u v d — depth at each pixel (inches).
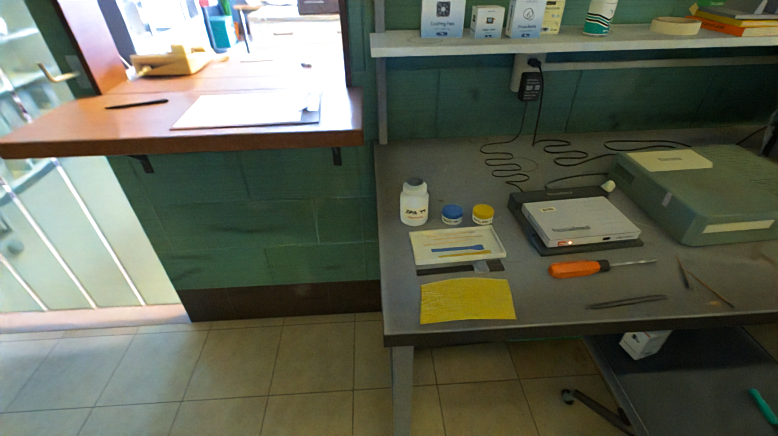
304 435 47.48
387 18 36.73
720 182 29.90
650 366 35.91
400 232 30.09
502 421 48.52
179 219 49.43
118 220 85.38
